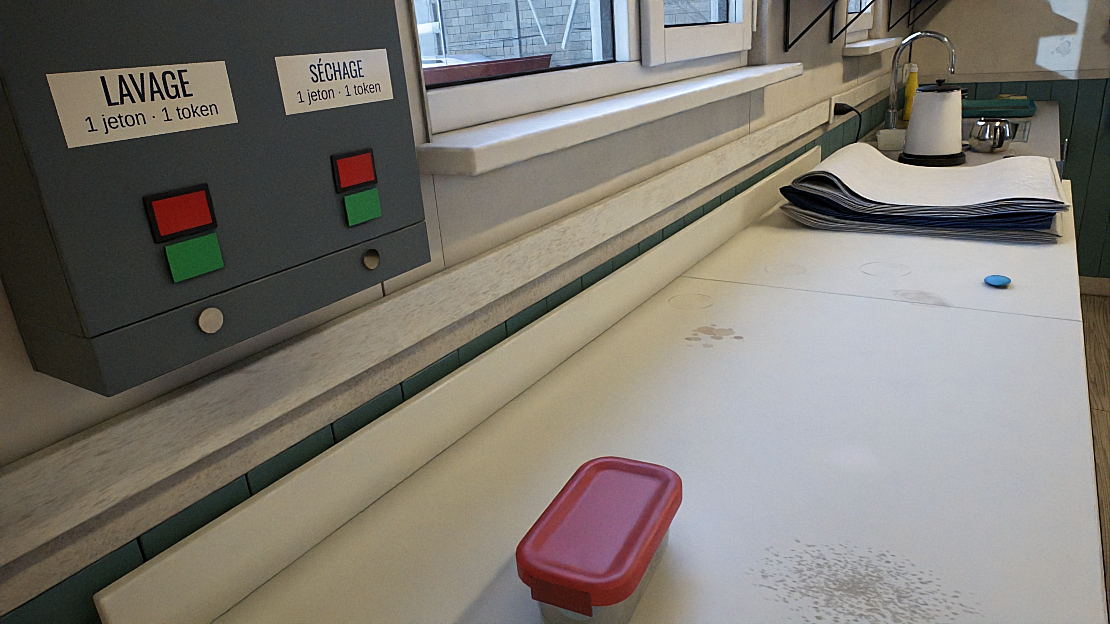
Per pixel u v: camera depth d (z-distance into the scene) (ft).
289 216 1.779
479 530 2.295
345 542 2.289
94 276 1.418
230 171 1.632
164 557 1.869
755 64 5.734
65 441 1.699
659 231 4.420
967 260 4.370
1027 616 1.811
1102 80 10.513
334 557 2.225
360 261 1.990
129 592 1.790
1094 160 10.873
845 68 8.052
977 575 1.954
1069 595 1.865
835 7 7.341
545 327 3.254
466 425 2.855
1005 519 2.157
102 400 1.795
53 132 1.328
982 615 1.825
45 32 1.297
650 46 4.165
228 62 1.595
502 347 2.998
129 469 1.797
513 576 2.086
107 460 1.749
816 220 5.282
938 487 2.325
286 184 1.760
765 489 2.384
